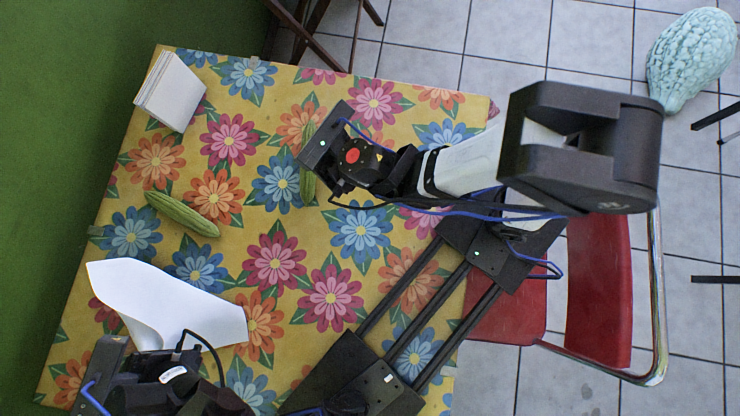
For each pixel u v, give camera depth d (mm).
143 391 390
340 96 763
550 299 1389
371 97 761
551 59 1607
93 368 420
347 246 695
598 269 706
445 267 684
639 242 1430
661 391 1314
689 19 1348
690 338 1351
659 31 1628
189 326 616
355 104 759
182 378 455
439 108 754
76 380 651
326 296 676
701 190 1470
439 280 679
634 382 608
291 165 732
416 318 650
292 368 650
